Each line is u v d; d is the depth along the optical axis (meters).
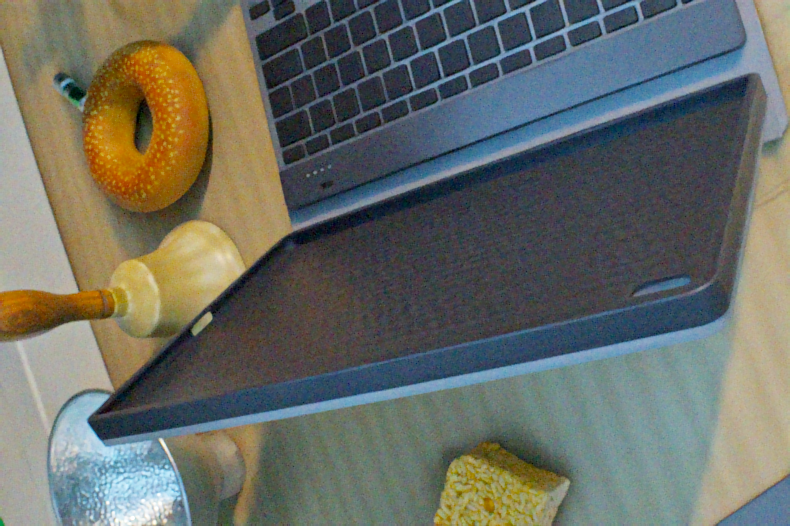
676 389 0.359
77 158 0.582
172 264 0.481
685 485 0.360
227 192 0.501
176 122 0.477
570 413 0.389
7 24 0.624
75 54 0.575
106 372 0.578
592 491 0.385
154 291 0.465
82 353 0.570
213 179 0.506
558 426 0.393
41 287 0.567
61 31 0.583
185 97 0.478
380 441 0.452
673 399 0.361
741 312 0.341
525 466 0.398
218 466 0.494
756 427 0.341
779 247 0.330
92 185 0.575
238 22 0.485
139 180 0.492
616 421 0.376
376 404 0.452
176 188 0.492
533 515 0.379
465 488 0.398
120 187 0.501
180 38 0.513
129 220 0.554
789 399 0.332
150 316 0.467
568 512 0.393
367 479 0.460
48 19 0.592
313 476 0.482
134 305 0.466
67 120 0.586
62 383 0.548
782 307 0.331
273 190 0.480
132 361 0.565
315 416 0.477
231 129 0.495
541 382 0.396
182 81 0.480
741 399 0.344
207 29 0.500
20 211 0.580
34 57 0.605
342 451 0.468
